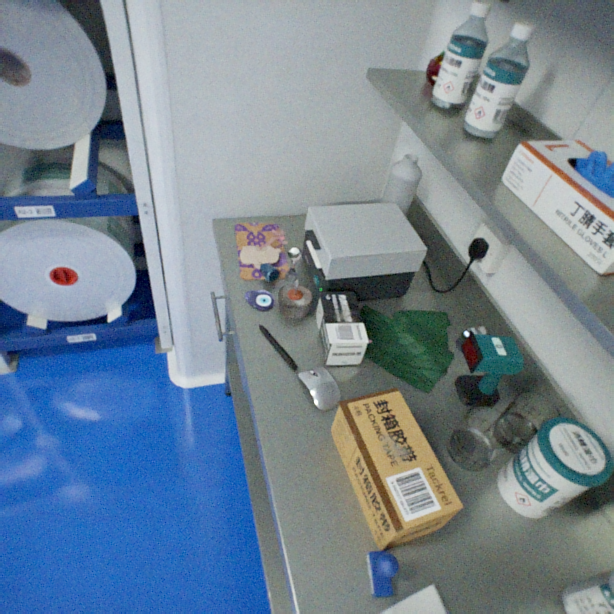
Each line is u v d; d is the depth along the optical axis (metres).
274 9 0.965
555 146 0.696
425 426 0.885
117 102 1.703
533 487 0.734
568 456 0.688
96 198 1.380
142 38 0.946
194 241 1.351
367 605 0.662
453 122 0.879
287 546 0.701
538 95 0.872
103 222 1.563
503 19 0.941
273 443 0.815
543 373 0.907
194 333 1.656
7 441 1.592
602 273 0.592
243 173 1.230
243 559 1.439
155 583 1.362
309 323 1.030
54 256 1.532
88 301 1.716
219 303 1.576
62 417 1.679
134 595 1.336
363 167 1.323
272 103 1.111
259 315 1.025
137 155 1.302
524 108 0.902
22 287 1.589
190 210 1.269
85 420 1.683
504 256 0.996
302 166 1.264
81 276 1.623
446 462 0.838
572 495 0.709
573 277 0.582
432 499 0.676
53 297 1.657
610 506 0.798
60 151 1.777
